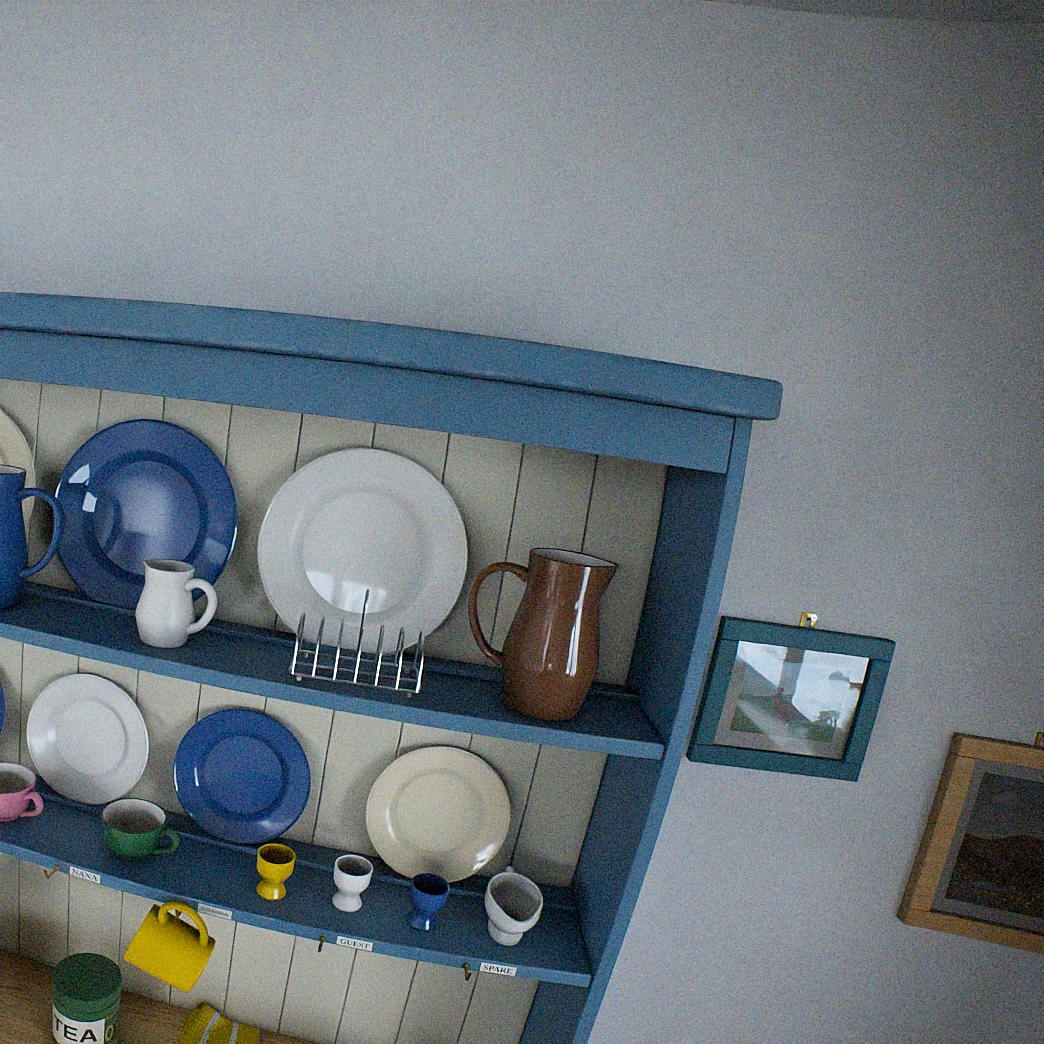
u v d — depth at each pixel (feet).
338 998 3.453
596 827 2.984
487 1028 3.292
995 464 2.637
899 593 2.781
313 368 2.538
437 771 3.198
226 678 2.733
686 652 2.388
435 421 2.466
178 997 3.664
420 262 3.131
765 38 2.680
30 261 3.530
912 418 2.704
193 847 3.246
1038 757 2.648
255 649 3.027
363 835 3.331
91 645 2.844
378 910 2.912
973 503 2.672
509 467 3.034
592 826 3.045
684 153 2.823
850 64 2.612
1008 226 2.537
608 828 2.820
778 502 2.880
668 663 2.547
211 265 3.334
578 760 3.078
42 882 3.769
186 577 2.901
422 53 3.025
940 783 2.790
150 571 2.888
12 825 3.192
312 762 3.350
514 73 2.948
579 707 2.578
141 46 3.300
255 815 3.332
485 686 2.867
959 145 2.548
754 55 2.700
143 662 2.801
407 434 3.115
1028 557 2.638
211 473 3.248
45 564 3.110
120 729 3.509
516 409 2.402
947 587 2.728
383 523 3.142
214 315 2.461
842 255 2.709
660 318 2.926
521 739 2.513
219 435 3.294
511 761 3.146
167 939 2.769
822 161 2.686
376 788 3.209
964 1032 2.868
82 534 3.375
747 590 2.944
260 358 2.575
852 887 2.927
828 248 2.721
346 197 3.170
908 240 2.635
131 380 2.686
